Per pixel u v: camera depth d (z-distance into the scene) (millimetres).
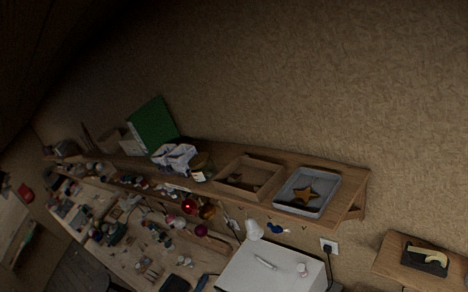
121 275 1406
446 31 274
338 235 1008
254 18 336
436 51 319
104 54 396
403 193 681
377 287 1256
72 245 2739
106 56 409
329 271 1331
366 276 1206
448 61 328
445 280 749
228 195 629
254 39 392
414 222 763
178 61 470
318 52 399
